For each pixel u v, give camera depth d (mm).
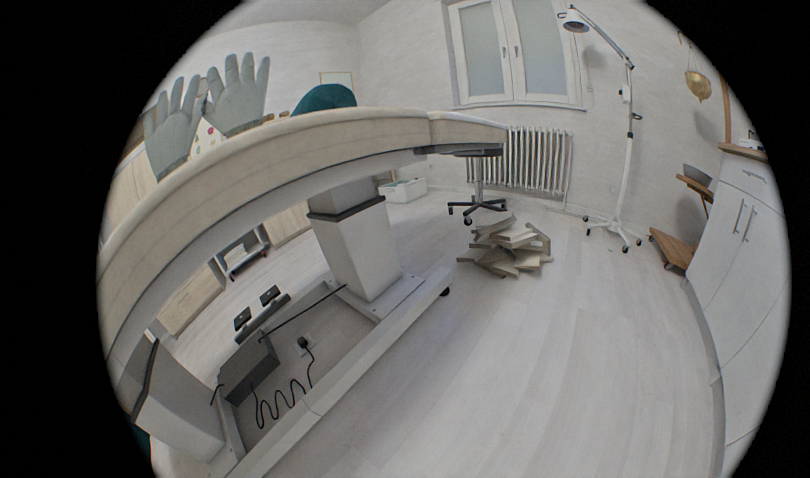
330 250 587
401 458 342
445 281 737
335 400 422
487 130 459
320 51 873
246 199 122
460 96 1413
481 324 652
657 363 381
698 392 206
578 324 592
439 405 453
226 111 93
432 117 307
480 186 1247
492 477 290
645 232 1088
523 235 743
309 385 493
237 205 116
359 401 464
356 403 458
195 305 748
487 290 779
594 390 403
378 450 356
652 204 932
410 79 1371
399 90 1518
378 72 1413
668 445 161
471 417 419
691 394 223
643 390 339
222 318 757
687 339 381
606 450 259
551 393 432
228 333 658
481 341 600
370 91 1655
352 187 460
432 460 337
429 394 479
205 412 191
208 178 73
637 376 382
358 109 181
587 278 771
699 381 231
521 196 1678
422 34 892
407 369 544
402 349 601
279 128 116
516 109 1179
